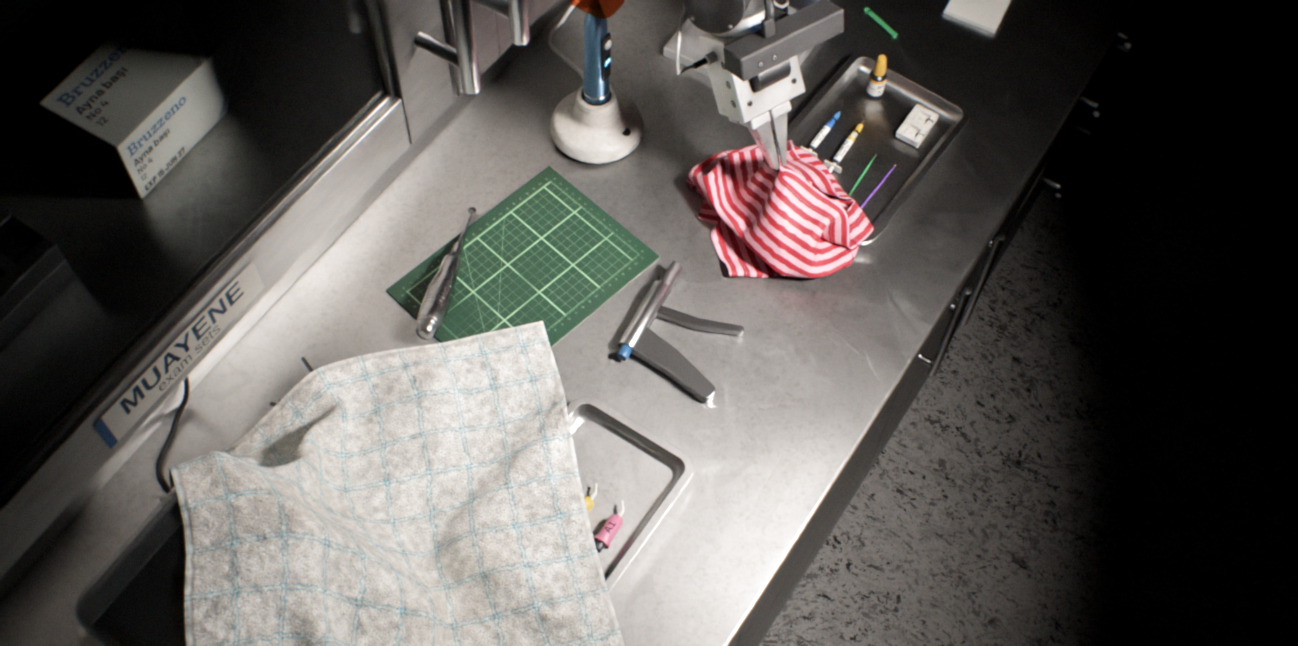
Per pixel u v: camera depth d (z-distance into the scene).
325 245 1.358
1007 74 1.537
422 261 1.362
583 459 1.245
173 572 1.043
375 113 0.755
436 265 1.357
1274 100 2.761
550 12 1.539
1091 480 2.252
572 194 1.413
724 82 1.254
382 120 0.758
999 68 1.542
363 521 1.167
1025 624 2.107
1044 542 2.186
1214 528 2.208
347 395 1.250
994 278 2.474
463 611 1.158
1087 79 1.546
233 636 0.981
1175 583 2.152
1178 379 2.368
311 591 1.021
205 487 1.029
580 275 1.357
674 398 1.287
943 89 1.520
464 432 1.250
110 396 0.655
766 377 1.303
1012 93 1.521
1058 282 2.475
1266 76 2.799
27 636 1.127
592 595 1.153
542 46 1.532
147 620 0.975
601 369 1.301
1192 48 2.833
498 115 1.473
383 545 1.148
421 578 1.158
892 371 1.312
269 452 1.220
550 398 1.271
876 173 1.445
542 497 1.198
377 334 1.313
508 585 1.156
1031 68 1.545
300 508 1.039
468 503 1.208
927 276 1.376
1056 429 2.304
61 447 0.638
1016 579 2.149
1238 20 2.891
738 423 1.274
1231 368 2.385
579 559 1.176
